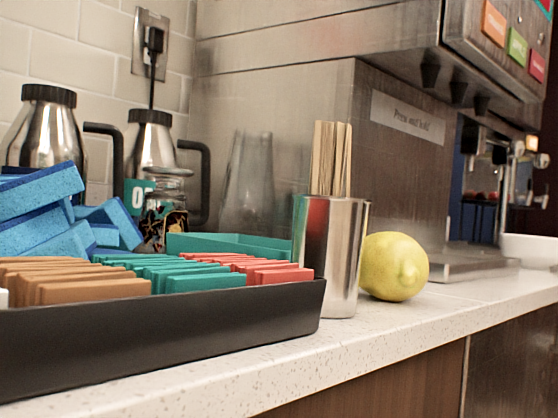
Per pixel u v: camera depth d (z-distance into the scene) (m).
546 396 0.970
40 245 0.411
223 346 0.305
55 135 0.696
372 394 0.460
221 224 0.972
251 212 0.926
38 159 0.681
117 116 0.970
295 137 0.872
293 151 0.873
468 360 0.634
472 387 0.651
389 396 0.486
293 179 0.871
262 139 0.917
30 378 0.218
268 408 0.305
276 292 0.335
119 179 0.761
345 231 0.434
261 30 0.929
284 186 0.882
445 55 0.764
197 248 0.607
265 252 0.542
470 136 1.336
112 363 0.248
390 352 0.418
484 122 1.317
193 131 1.031
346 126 0.459
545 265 1.116
